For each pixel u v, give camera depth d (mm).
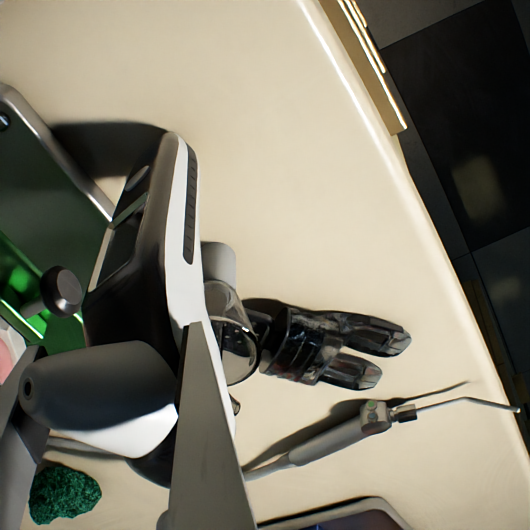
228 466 124
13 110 244
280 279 329
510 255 1507
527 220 1429
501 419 424
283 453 450
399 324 352
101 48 241
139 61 245
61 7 227
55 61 244
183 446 131
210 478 122
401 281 329
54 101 257
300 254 317
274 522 533
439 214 1424
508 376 1199
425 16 1097
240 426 424
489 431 435
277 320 342
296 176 285
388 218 300
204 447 130
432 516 537
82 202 291
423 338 360
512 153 1301
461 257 1513
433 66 1170
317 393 397
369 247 313
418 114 1247
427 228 309
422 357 373
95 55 243
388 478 479
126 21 233
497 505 529
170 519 114
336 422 421
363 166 280
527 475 491
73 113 261
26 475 150
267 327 333
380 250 314
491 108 1227
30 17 229
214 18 233
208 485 120
